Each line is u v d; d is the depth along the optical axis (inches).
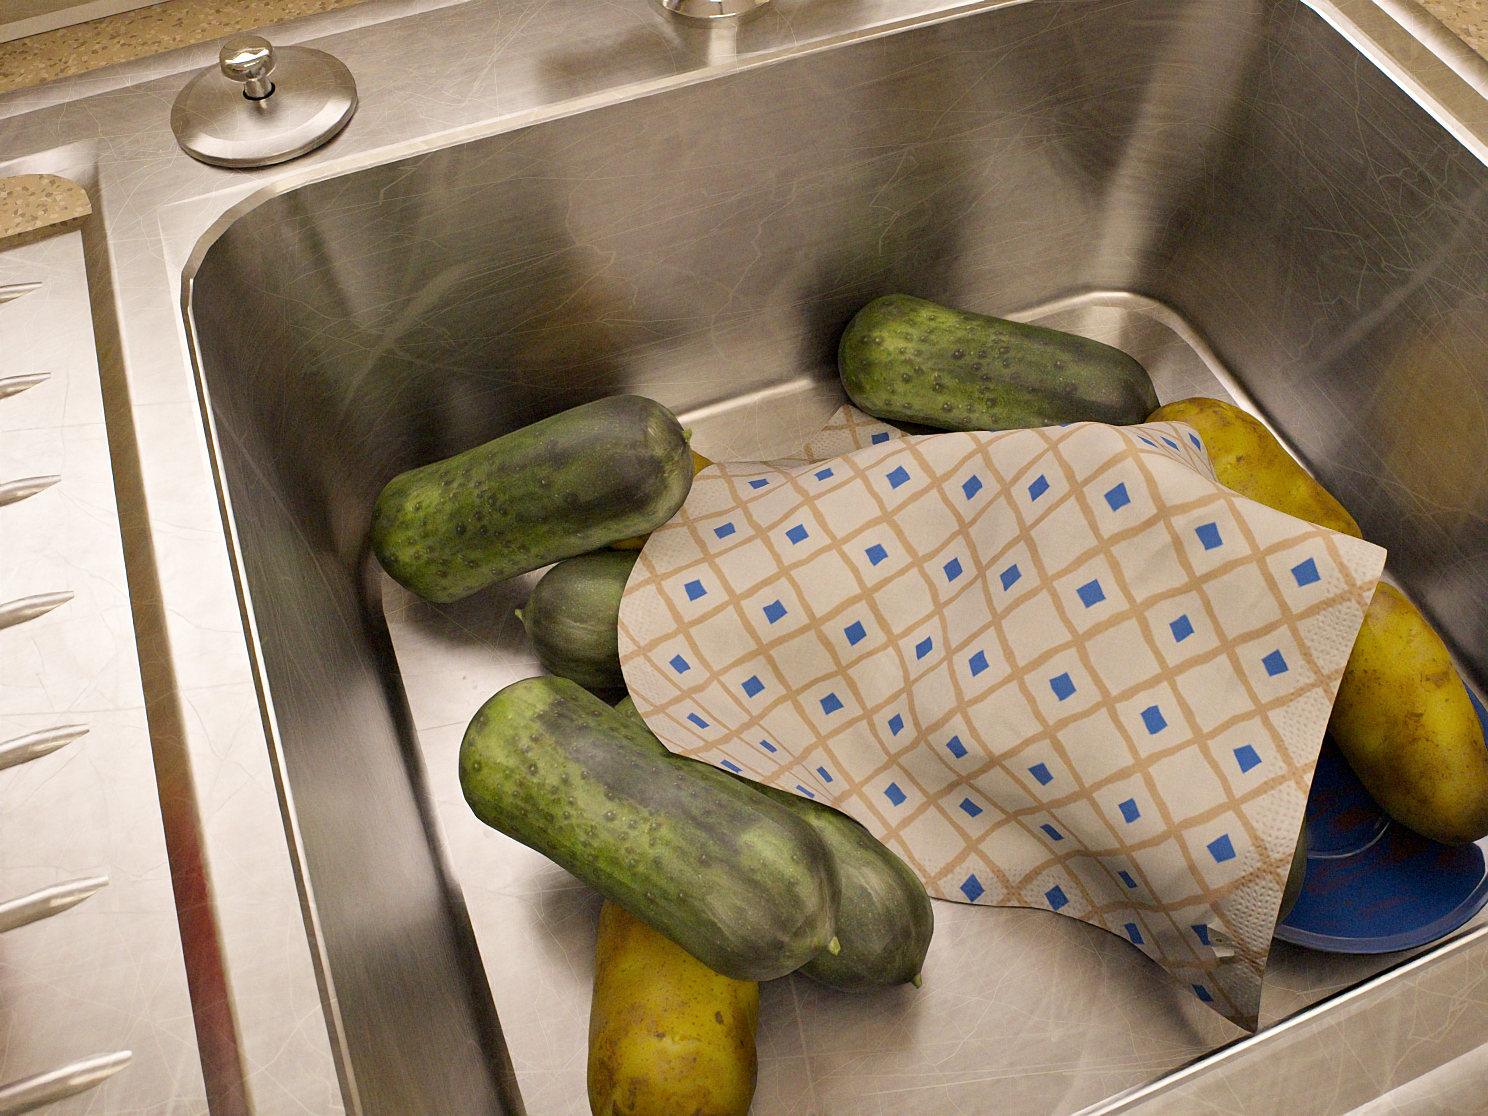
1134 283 25.37
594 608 19.41
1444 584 20.70
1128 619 17.00
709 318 22.50
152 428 15.19
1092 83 21.75
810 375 24.43
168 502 14.56
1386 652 18.13
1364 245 20.32
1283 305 22.49
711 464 21.64
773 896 15.13
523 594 21.90
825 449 23.46
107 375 15.91
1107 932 18.48
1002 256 24.06
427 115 18.43
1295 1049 11.02
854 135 20.74
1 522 14.76
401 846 17.09
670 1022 16.03
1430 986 11.29
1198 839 16.42
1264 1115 10.72
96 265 16.98
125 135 18.34
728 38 19.35
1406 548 21.29
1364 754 18.45
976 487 18.90
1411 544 21.16
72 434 15.49
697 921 15.34
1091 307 25.50
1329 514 20.85
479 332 20.86
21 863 12.40
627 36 19.43
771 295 22.64
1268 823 16.19
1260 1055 11.00
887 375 22.51
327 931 12.07
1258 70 21.27
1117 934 18.41
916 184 21.98
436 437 22.17
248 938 11.72
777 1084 17.38
